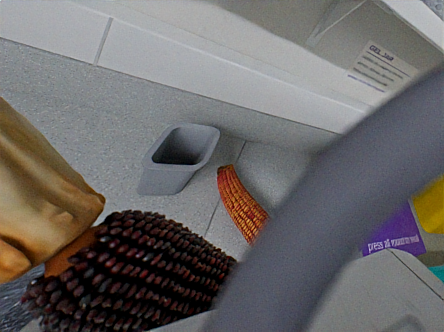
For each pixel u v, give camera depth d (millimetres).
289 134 472
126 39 271
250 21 347
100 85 308
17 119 59
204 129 328
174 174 273
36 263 53
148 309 63
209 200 321
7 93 274
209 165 361
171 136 307
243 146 430
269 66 387
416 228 522
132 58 284
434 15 158
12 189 51
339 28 403
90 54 267
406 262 88
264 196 376
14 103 271
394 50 470
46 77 282
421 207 579
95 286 58
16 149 55
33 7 229
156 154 280
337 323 59
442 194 546
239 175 378
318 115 440
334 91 468
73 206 60
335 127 474
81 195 63
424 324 60
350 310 63
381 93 522
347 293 70
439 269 427
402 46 472
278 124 448
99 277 58
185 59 305
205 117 387
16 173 54
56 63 278
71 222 58
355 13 397
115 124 323
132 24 267
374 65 470
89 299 55
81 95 306
